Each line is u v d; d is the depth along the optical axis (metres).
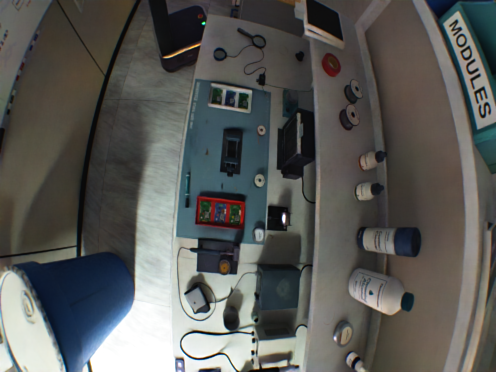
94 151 1.304
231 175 0.747
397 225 0.415
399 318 0.348
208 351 0.672
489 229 0.082
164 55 1.287
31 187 0.607
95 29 0.991
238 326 0.660
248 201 0.788
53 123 0.773
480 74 0.074
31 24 0.340
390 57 0.434
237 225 0.763
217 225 0.745
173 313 0.665
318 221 0.406
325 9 0.478
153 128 1.456
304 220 0.836
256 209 0.792
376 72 0.505
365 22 0.494
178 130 1.503
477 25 0.074
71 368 0.363
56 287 0.470
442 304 0.232
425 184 0.332
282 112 0.867
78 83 0.972
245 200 0.786
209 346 0.677
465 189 0.102
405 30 0.353
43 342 0.306
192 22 1.385
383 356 0.360
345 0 0.639
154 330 1.253
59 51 0.666
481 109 0.081
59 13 0.537
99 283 0.833
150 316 1.264
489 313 0.078
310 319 0.381
